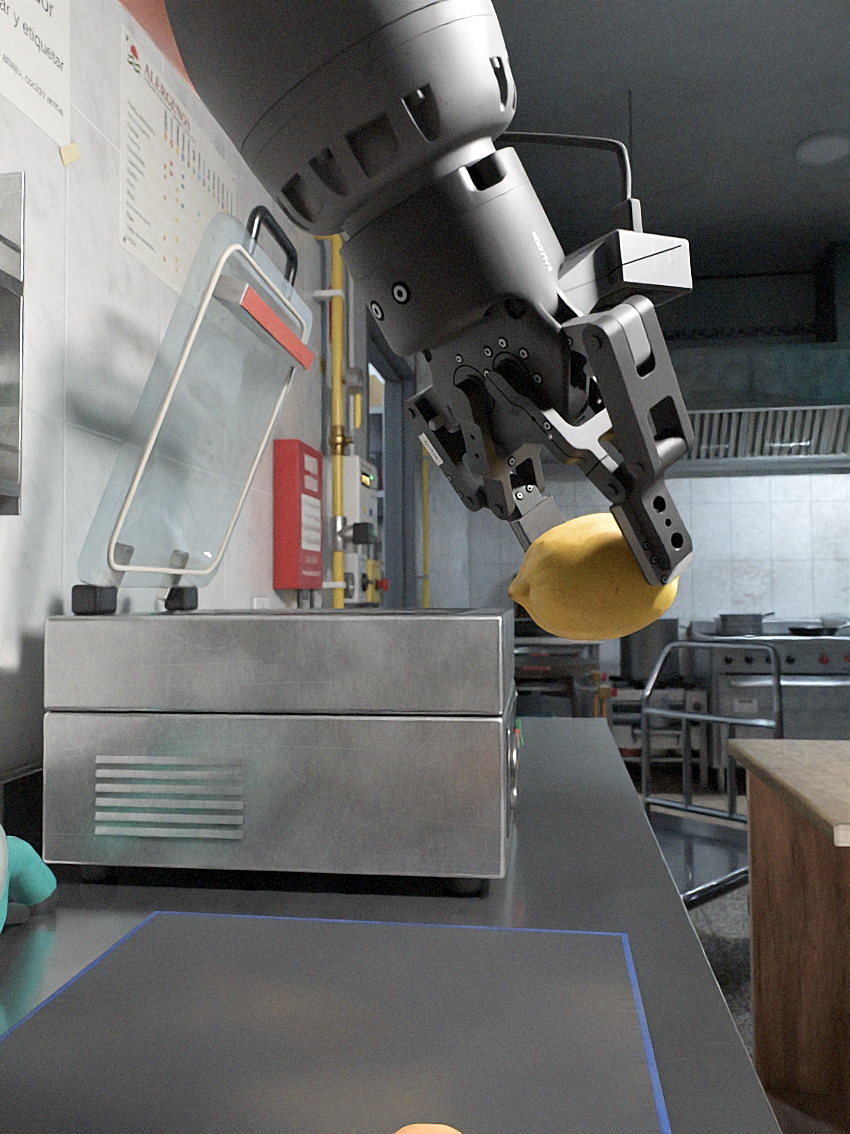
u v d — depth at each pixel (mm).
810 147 4058
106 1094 468
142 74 1211
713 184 4495
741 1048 516
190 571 1063
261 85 284
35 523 947
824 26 3243
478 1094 465
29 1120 445
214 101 303
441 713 772
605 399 301
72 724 813
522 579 358
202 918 722
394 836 771
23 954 659
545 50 3374
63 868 866
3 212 790
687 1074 489
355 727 780
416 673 774
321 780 782
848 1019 1620
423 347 324
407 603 3576
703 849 2887
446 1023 542
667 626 5304
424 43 276
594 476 327
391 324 325
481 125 297
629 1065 493
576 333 305
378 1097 463
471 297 305
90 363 1065
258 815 788
